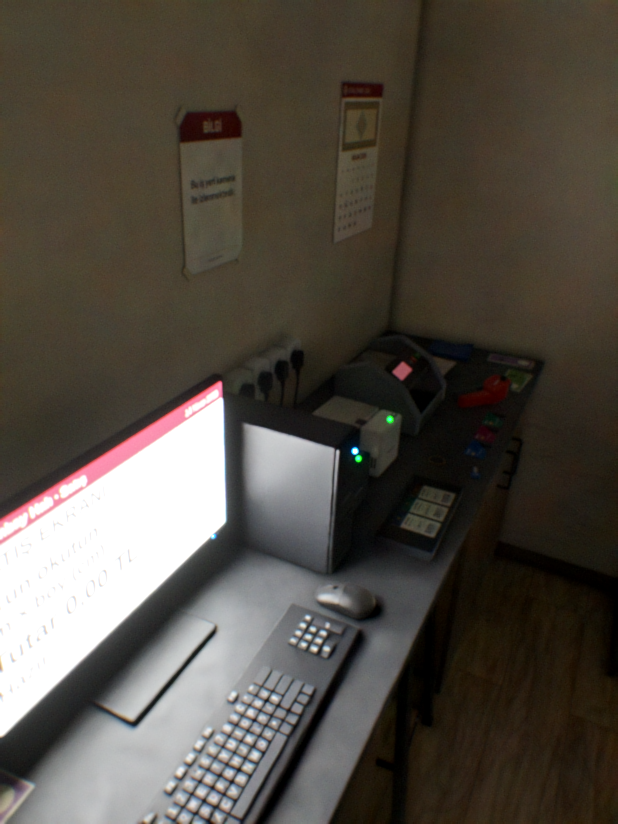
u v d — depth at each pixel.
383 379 1.729
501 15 1.979
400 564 1.297
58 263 0.986
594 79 1.936
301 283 1.756
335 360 2.119
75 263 1.016
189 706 0.985
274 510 1.245
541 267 2.212
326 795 0.871
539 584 2.587
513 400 2.007
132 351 1.190
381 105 1.949
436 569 1.288
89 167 0.996
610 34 1.877
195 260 1.293
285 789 0.876
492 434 1.801
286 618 1.135
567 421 2.382
